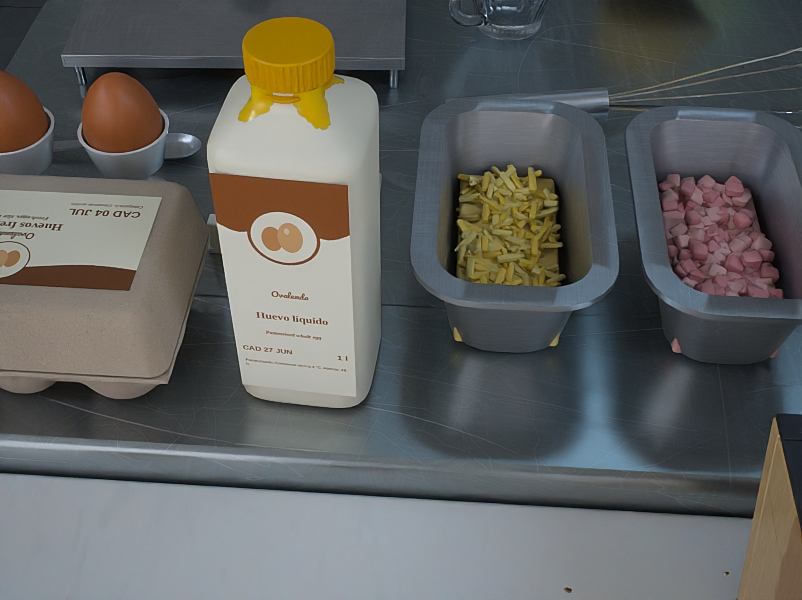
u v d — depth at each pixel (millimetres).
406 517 530
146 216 543
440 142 609
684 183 623
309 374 531
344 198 444
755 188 639
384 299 611
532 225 610
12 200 551
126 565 511
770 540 419
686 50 797
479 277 579
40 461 545
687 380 568
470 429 545
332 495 540
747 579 465
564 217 624
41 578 506
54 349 508
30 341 506
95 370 514
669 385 566
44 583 504
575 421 548
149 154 627
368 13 779
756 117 627
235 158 440
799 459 394
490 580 506
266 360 528
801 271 564
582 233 571
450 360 578
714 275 577
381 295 613
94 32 760
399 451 535
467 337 571
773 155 622
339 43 750
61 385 564
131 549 517
